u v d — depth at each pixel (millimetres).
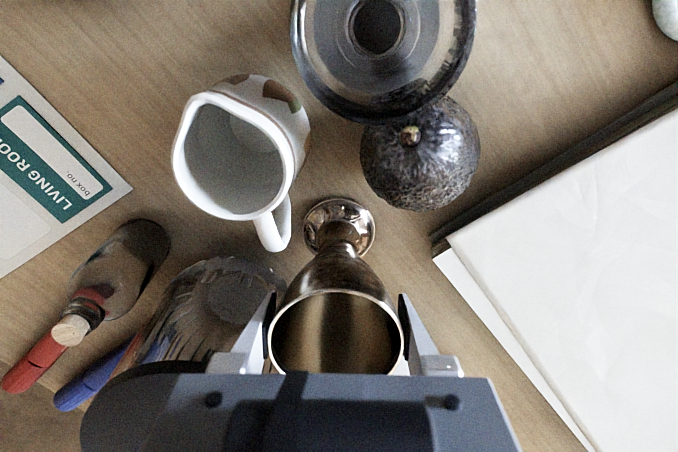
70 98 283
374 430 123
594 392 356
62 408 377
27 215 319
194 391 157
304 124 241
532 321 326
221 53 270
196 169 235
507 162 301
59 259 337
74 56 272
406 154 202
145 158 301
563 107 284
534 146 295
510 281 310
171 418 147
